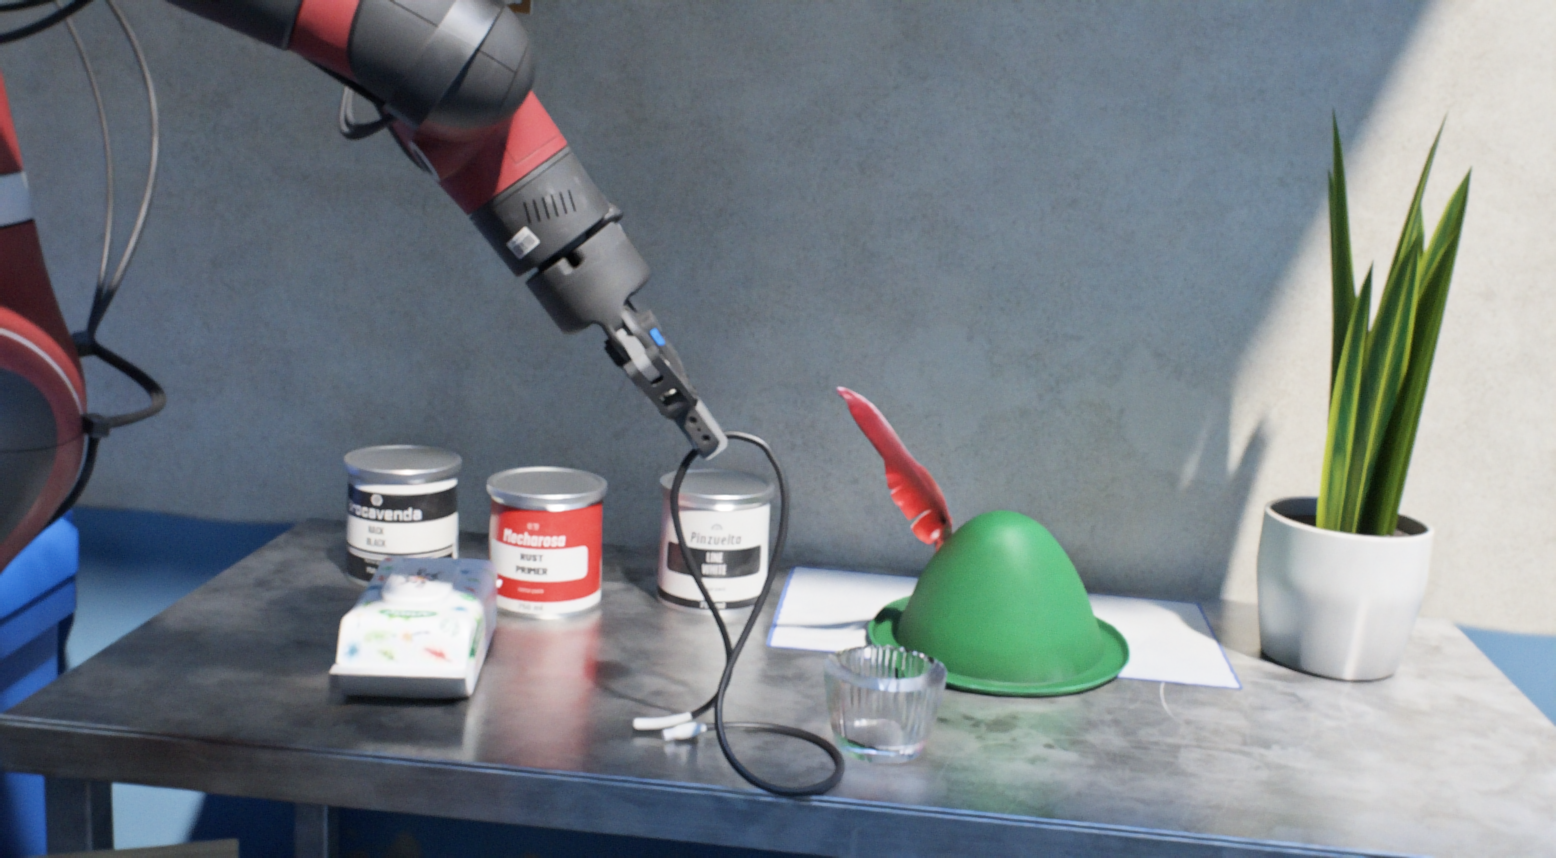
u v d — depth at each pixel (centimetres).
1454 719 128.0
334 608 136.2
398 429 161.9
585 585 138.6
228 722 111.2
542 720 115.3
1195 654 139.2
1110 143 149.8
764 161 152.9
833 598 148.1
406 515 140.7
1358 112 147.3
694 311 156.6
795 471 159.2
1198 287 151.9
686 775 107.7
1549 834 107.7
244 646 125.9
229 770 109.1
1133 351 153.7
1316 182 148.9
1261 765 116.1
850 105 151.1
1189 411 154.5
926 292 154.3
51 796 114.4
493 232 100.5
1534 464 152.7
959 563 129.6
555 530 135.6
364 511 141.0
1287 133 148.2
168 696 115.0
